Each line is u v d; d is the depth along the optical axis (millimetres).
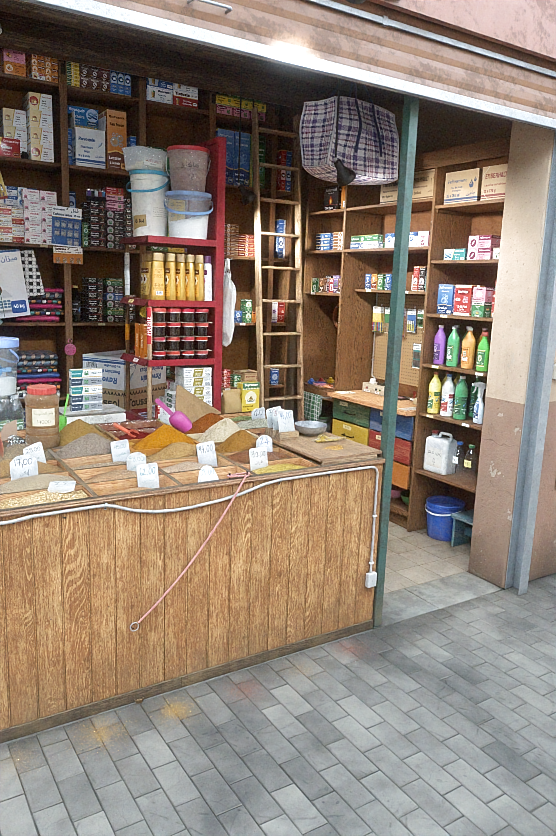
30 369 4586
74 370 3553
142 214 3761
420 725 2639
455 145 4574
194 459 3054
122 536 2552
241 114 5052
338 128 3742
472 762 2437
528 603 3707
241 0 2327
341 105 3740
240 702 2737
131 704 2701
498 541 3883
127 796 2215
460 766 2413
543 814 2205
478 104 2950
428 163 4293
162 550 2655
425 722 2653
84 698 2594
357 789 2286
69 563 2460
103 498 2472
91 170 4545
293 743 2502
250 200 4656
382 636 3298
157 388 4682
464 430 4684
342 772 2363
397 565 4149
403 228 2996
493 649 3214
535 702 2809
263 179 5249
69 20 3576
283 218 5516
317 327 5716
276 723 2613
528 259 3573
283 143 5435
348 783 2312
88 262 4944
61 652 2507
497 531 3883
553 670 3053
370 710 2715
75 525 2446
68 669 2536
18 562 2359
